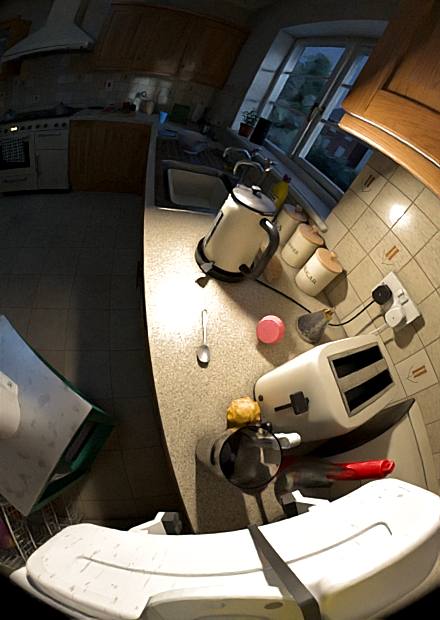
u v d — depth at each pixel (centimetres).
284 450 34.6
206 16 86.6
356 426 23.3
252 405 33.0
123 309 135.2
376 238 54.4
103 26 66.6
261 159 105.2
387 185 48.6
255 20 98.4
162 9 70.8
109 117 134.4
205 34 105.7
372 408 26.1
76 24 54.3
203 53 124.0
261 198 48.9
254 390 40.2
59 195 175.8
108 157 169.0
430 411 33.0
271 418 33.8
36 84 92.8
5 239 118.2
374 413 25.5
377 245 54.2
